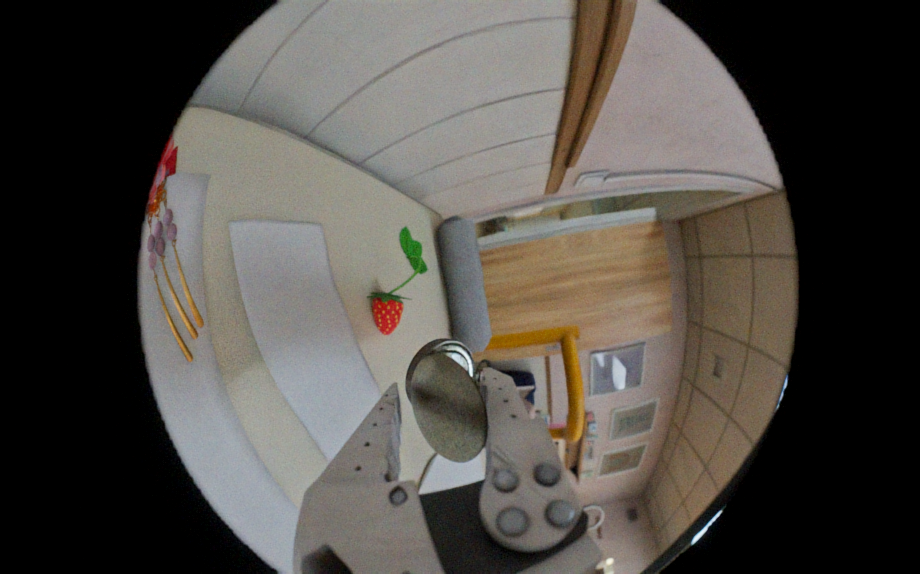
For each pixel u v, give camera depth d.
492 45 0.104
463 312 0.310
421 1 0.054
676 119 0.151
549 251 1.426
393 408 0.070
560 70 0.129
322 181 0.124
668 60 0.060
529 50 0.108
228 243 0.058
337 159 0.146
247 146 0.059
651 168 0.342
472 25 0.083
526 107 0.190
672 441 1.151
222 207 0.052
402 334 0.206
